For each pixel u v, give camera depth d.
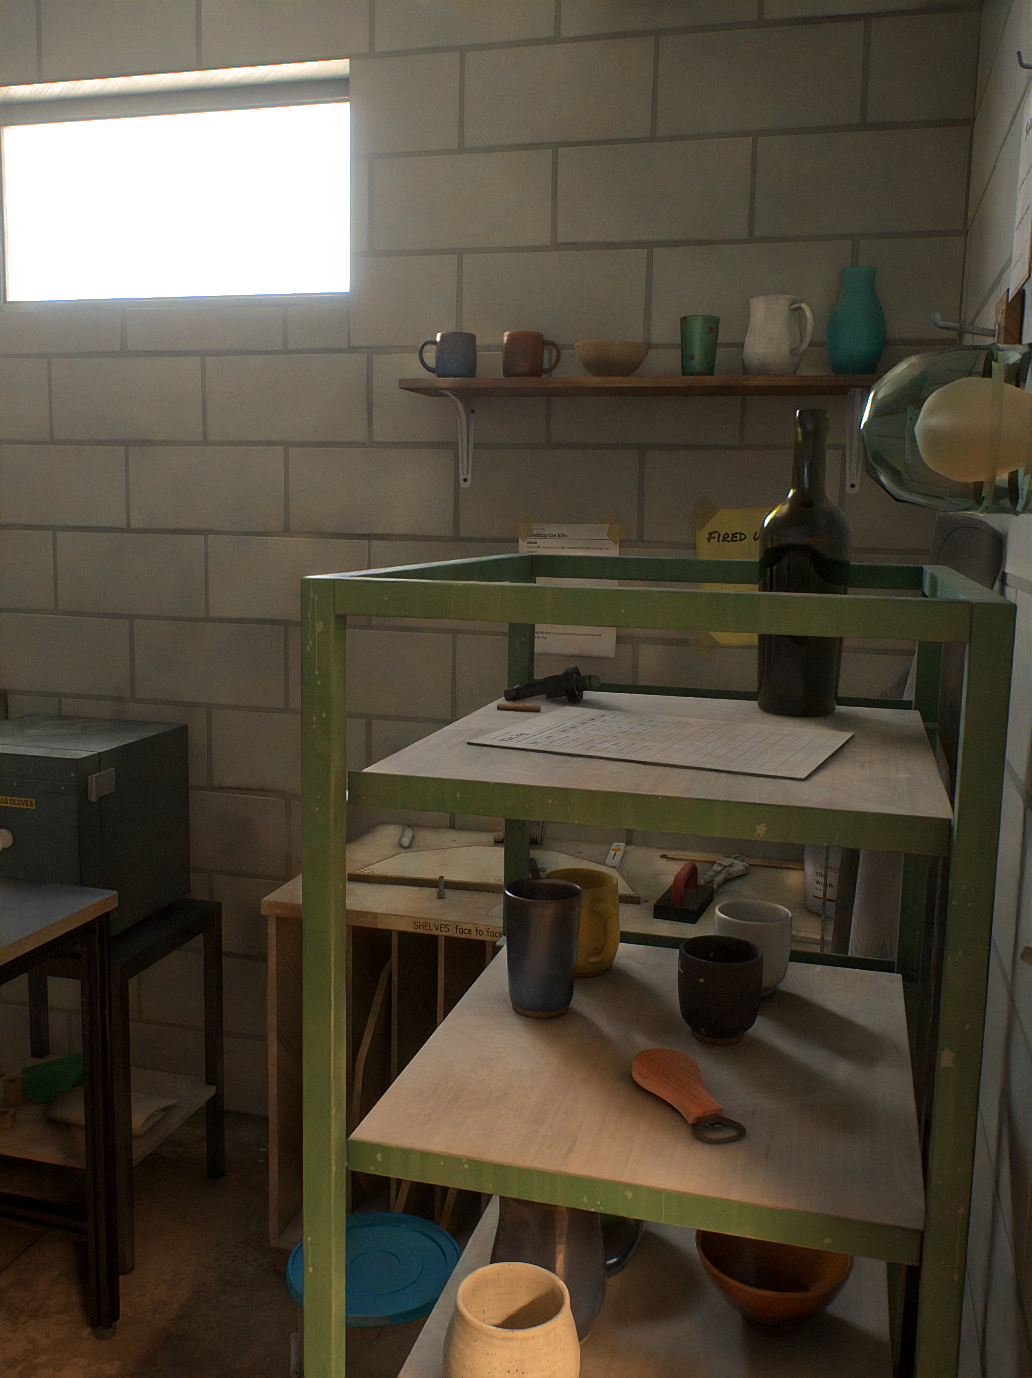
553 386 2.378
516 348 2.438
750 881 2.411
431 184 2.593
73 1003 3.099
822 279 2.413
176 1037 3.033
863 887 1.594
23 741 2.357
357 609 0.842
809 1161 0.920
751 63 2.396
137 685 2.934
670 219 2.473
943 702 1.560
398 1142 0.936
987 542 1.488
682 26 2.422
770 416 2.472
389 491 2.705
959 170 2.324
